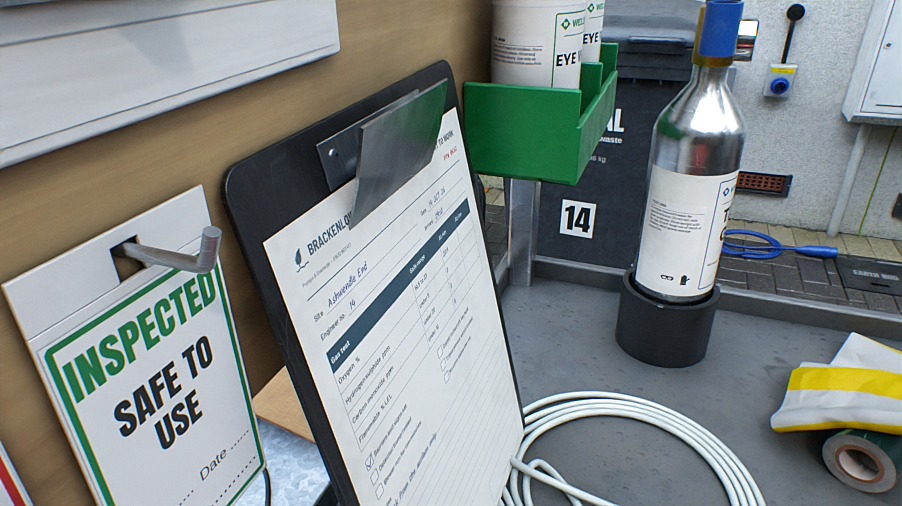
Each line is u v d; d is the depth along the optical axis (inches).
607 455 19.42
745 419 20.70
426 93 12.22
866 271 94.30
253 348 9.87
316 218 10.23
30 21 5.50
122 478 7.48
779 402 21.40
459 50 16.49
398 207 12.83
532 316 26.47
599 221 71.57
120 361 7.18
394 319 12.52
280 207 9.43
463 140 16.24
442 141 14.97
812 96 98.44
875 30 86.21
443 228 14.85
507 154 17.44
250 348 9.79
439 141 14.81
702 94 19.35
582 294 27.97
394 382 12.43
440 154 14.84
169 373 7.95
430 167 14.31
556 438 20.11
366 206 11.40
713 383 22.36
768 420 20.63
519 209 26.92
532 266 28.37
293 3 9.03
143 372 7.54
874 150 98.50
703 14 18.64
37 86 5.66
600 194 69.76
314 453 22.80
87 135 6.24
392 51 12.80
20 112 5.55
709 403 21.43
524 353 24.17
